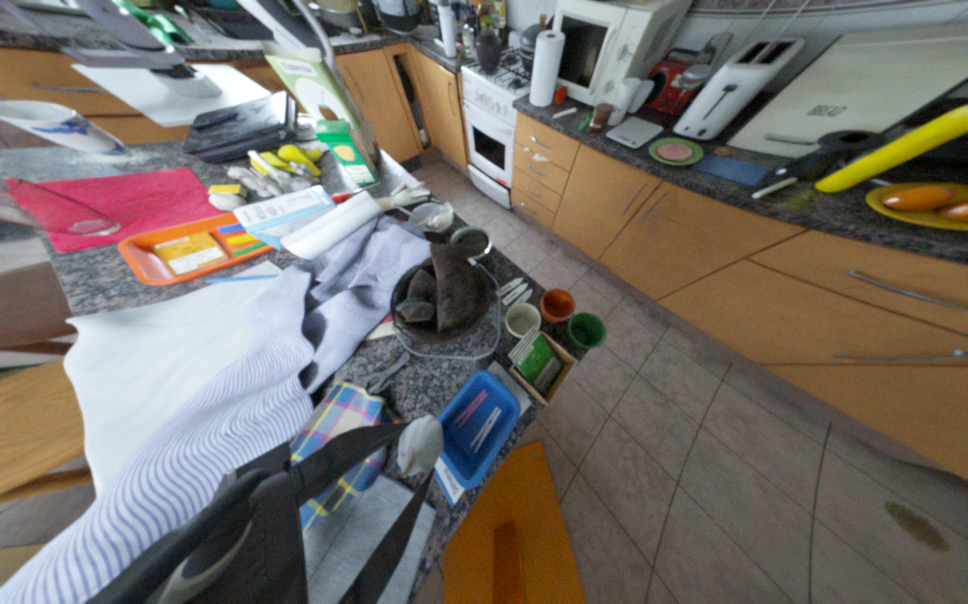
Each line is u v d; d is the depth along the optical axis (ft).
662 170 2.931
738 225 2.854
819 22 3.045
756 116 2.913
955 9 2.781
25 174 2.305
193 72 3.608
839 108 2.688
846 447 3.905
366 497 1.192
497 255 2.025
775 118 2.857
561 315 1.690
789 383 3.987
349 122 2.360
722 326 3.817
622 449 3.663
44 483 2.135
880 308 2.703
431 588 3.035
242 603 0.296
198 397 1.269
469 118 5.226
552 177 4.376
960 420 3.024
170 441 1.156
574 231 4.848
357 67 5.043
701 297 3.724
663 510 3.382
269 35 5.064
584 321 1.578
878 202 2.440
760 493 3.559
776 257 2.842
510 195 6.138
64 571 1.062
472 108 4.941
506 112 4.357
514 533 3.012
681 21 3.531
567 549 3.140
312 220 1.738
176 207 2.202
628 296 5.089
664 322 4.777
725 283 3.353
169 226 2.091
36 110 2.344
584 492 3.409
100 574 1.083
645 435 3.767
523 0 4.747
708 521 3.379
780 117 2.841
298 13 5.154
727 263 3.174
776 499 3.550
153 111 3.353
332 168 2.640
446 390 1.442
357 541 1.109
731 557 3.267
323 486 0.654
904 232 2.314
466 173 7.259
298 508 0.544
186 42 4.042
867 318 2.797
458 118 5.404
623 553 3.186
